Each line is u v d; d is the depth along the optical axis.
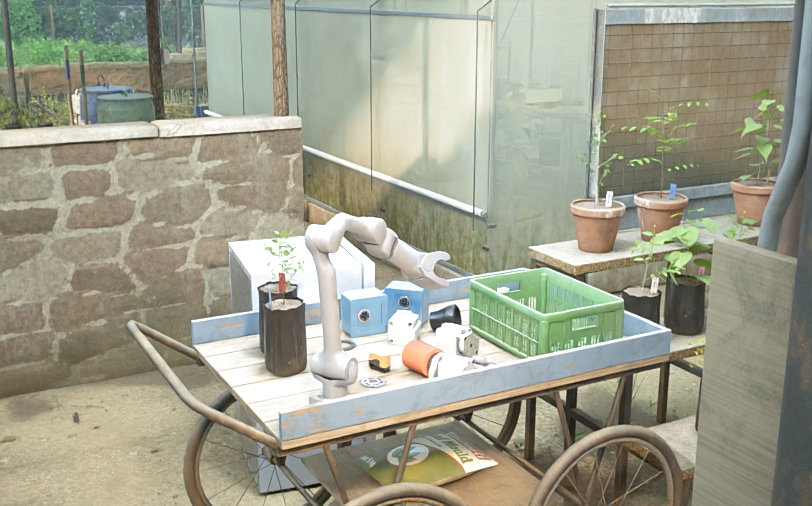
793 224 1.679
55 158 4.300
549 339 2.760
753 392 0.861
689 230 3.405
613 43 5.540
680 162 5.994
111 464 3.838
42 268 4.380
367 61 6.532
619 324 2.871
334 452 3.217
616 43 5.551
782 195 0.799
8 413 4.298
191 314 4.768
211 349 2.938
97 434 4.097
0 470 3.788
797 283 0.741
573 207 3.539
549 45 5.388
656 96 5.782
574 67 5.501
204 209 4.681
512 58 5.291
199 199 4.656
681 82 5.852
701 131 6.020
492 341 2.992
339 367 2.459
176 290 4.701
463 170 5.608
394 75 6.215
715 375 0.900
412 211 6.220
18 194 4.260
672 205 3.611
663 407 4.173
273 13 4.703
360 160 6.818
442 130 5.764
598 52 5.545
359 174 6.849
